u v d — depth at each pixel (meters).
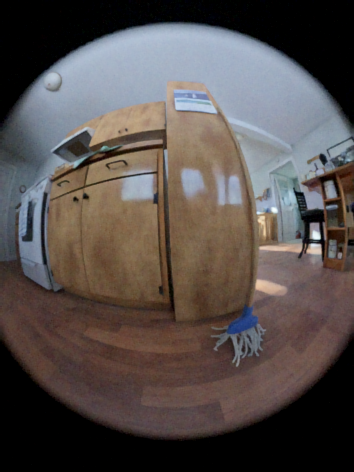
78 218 0.407
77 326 0.247
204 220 0.409
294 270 0.588
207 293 0.407
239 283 0.411
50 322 0.175
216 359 0.182
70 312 0.311
